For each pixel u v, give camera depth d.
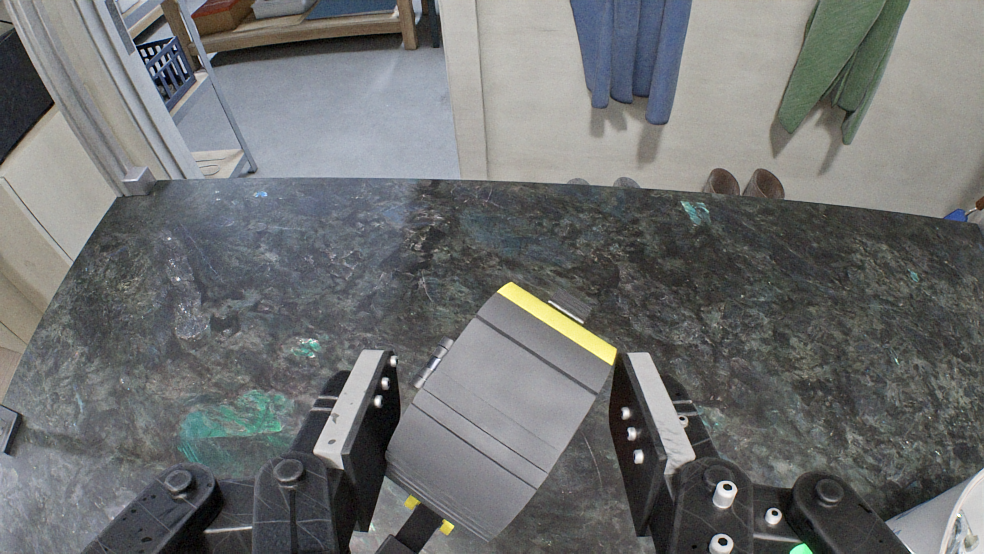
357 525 0.084
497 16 0.872
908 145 0.932
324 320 0.519
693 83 0.933
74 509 0.373
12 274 1.148
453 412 0.091
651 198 0.608
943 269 0.502
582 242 0.568
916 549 0.229
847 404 0.412
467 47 0.918
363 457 0.085
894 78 0.808
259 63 2.720
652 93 0.803
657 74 0.770
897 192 1.055
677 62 0.742
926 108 0.838
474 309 0.518
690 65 0.901
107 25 0.939
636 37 0.741
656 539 0.075
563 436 0.090
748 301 0.501
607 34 0.773
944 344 0.434
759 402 0.427
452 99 1.038
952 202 1.033
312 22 2.572
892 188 1.048
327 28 2.548
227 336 0.511
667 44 0.719
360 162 1.999
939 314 0.461
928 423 0.380
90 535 0.357
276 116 2.295
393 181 0.654
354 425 0.083
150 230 0.632
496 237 0.580
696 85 0.935
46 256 1.014
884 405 0.404
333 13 2.584
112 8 0.948
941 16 0.654
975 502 0.256
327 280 0.554
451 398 0.093
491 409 0.093
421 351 0.490
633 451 0.090
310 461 0.073
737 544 0.055
